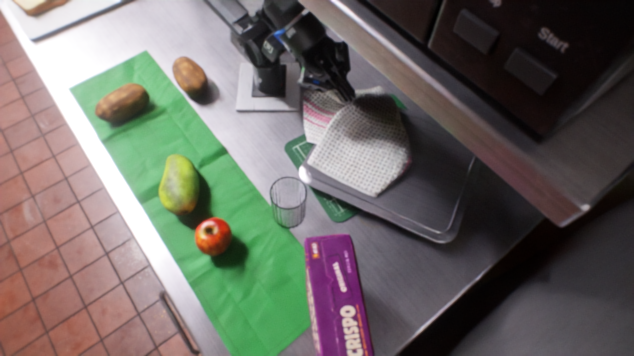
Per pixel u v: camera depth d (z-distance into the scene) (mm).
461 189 743
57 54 960
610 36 190
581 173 261
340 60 721
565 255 660
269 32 771
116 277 1606
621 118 283
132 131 845
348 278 482
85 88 906
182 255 715
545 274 650
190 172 743
